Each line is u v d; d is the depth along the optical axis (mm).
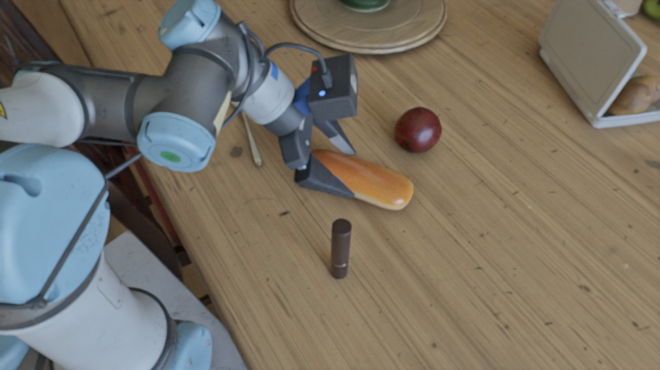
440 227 605
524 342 514
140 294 373
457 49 841
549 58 796
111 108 382
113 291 288
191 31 401
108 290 281
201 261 568
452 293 548
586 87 709
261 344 507
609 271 570
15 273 182
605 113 742
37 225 190
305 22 841
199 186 639
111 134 400
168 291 610
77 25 865
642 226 612
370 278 558
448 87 776
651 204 634
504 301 543
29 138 331
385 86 775
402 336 516
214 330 579
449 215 617
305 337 513
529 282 559
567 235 601
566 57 746
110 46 828
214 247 581
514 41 860
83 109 377
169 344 351
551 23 773
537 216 619
